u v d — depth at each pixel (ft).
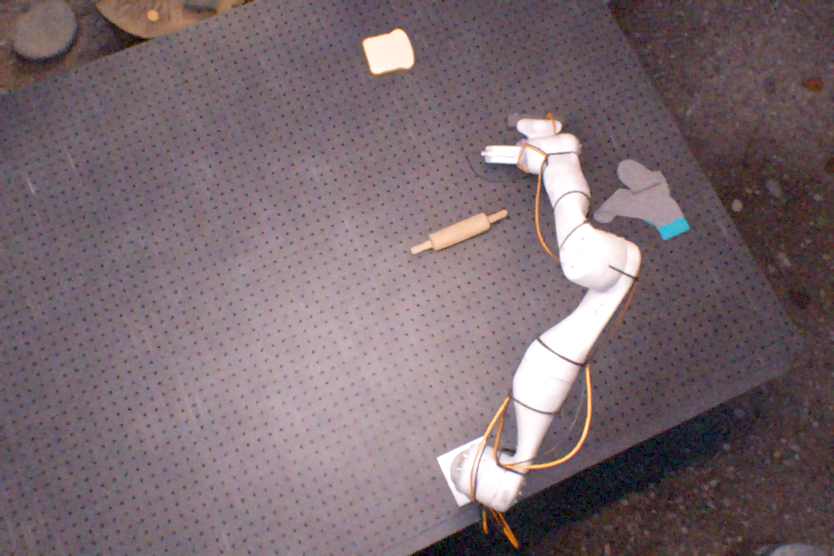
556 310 5.470
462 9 6.062
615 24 6.053
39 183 5.635
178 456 5.171
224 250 5.535
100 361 5.359
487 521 7.548
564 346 3.906
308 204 5.634
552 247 5.587
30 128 5.741
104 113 5.801
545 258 5.565
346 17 6.025
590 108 5.869
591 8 6.085
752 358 5.410
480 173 5.720
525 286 5.510
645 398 5.326
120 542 5.031
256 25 5.992
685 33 8.937
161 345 5.355
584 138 5.806
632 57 5.984
